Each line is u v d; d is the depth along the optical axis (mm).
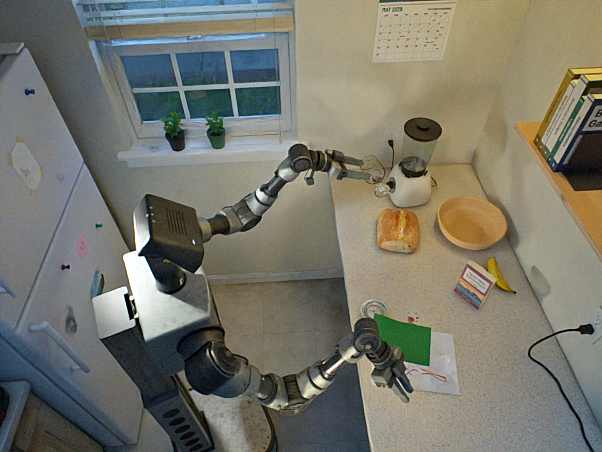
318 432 2154
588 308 1319
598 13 1207
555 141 1158
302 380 1221
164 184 2099
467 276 1517
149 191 2128
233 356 1061
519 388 1372
